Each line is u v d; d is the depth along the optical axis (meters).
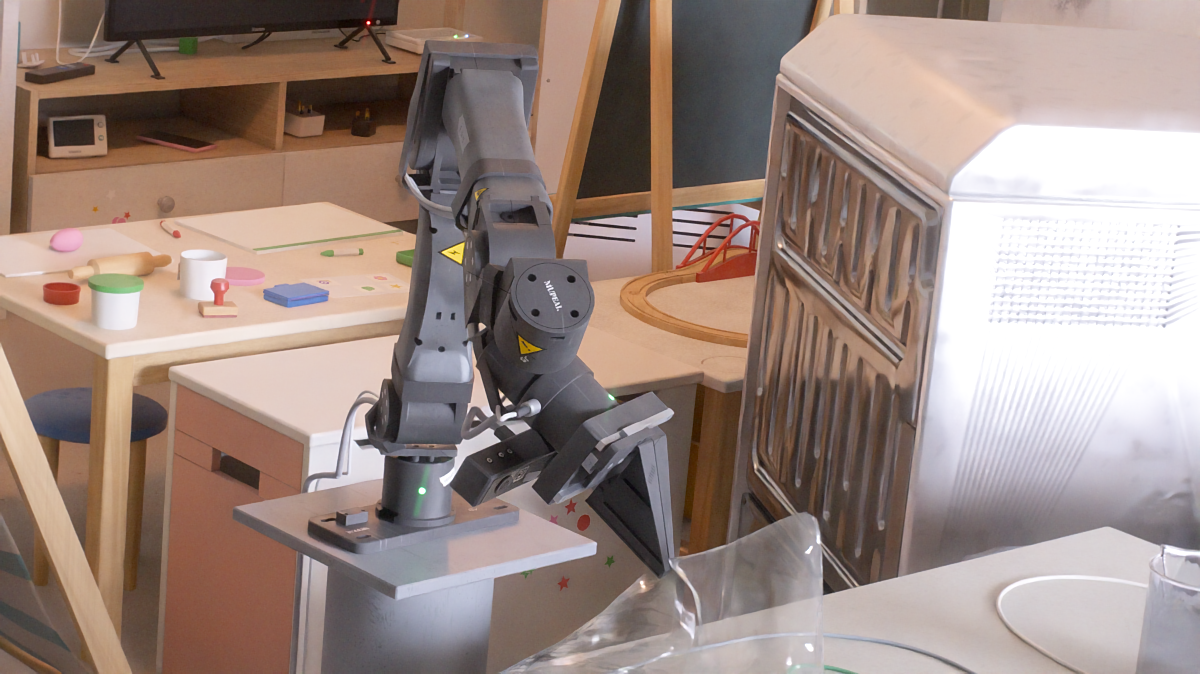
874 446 3.813
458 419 2.567
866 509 3.836
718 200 5.443
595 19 5.062
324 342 4.355
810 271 4.126
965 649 2.520
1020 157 3.571
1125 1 7.348
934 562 3.679
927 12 8.003
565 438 2.170
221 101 6.339
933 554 3.675
